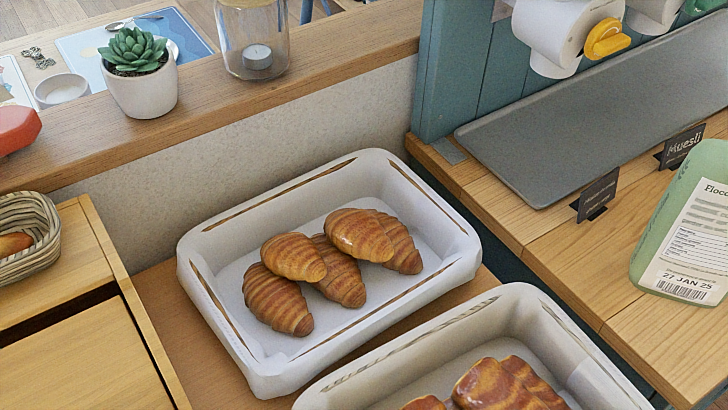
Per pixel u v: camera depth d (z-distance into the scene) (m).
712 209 0.657
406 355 0.687
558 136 0.984
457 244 0.796
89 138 0.714
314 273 0.755
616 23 0.725
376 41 0.862
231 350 0.699
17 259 0.581
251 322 0.785
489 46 0.901
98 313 0.623
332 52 0.841
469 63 0.897
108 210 0.766
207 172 0.820
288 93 0.801
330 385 0.657
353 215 0.809
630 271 0.788
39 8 2.875
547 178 0.919
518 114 1.020
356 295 0.790
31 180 0.670
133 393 0.602
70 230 0.661
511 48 0.932
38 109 1.223
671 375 0.710
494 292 0.740
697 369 0.716
